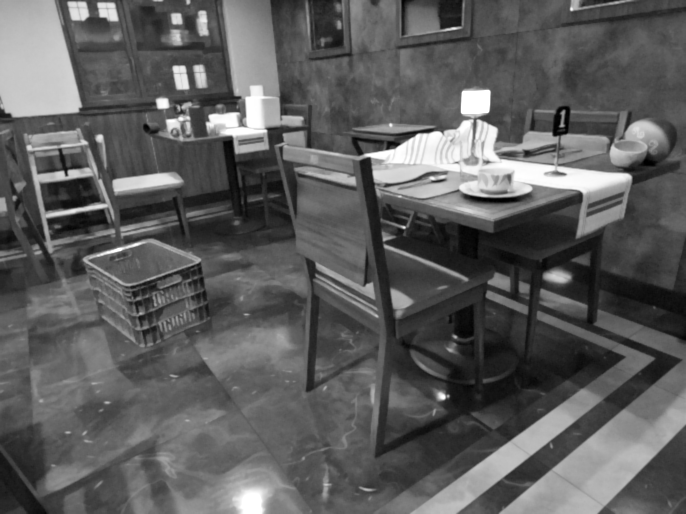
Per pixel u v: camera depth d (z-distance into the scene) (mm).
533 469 1262
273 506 1200
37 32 3300
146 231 3612
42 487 1301
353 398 1586
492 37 2399
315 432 1443
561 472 1248
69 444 1456
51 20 3326
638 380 1589
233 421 1512
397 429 1435
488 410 1491
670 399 1491
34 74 3356
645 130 1313
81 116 3582
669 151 1314
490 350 1759
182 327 2089
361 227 1135
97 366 1863
